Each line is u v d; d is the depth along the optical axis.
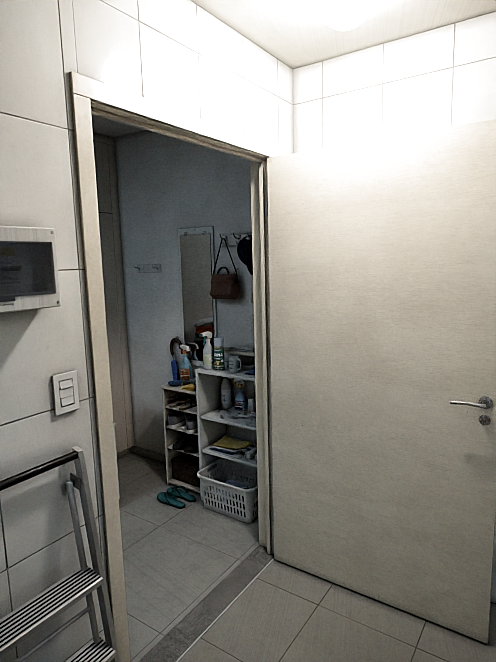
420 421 1.956
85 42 1.358
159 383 3.666
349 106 2.225
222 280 3.053
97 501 1.501
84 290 1.408
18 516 1.277
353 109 2.216
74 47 1.329
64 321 1.358
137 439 3.911
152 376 3.701
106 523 1.520
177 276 3.403
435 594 2.023
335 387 2.159
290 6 1.771
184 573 2.422
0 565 1.242
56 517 1.377
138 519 2.942
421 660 1.866
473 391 1.822
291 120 2.381
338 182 2.016
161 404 3.686
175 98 1.679
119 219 3.659
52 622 1.388
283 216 2.190
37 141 1.255
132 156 3.494
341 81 2.230
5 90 1.176
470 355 1.810
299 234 2.156
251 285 3.045
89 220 1.393
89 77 1.376
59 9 1.284
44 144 1.272
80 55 1.347
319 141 2.334
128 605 2.207
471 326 1.794
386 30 1.978
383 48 2.104
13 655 1.290
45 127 1.271
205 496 3.029
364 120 2.194
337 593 2.251
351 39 2.052
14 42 1.187
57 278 1.240
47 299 1.219
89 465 1.464
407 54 2.049
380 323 1.996
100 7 1.393
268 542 2.553
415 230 1.863
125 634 1.622
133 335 3.761
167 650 1.945
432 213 1.818
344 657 1.889
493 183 1.687
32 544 1.317
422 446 1.966
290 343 2.264
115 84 1.456
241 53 1.991
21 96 1.211
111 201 3.583
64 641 1.427
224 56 1.897
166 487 3.349
